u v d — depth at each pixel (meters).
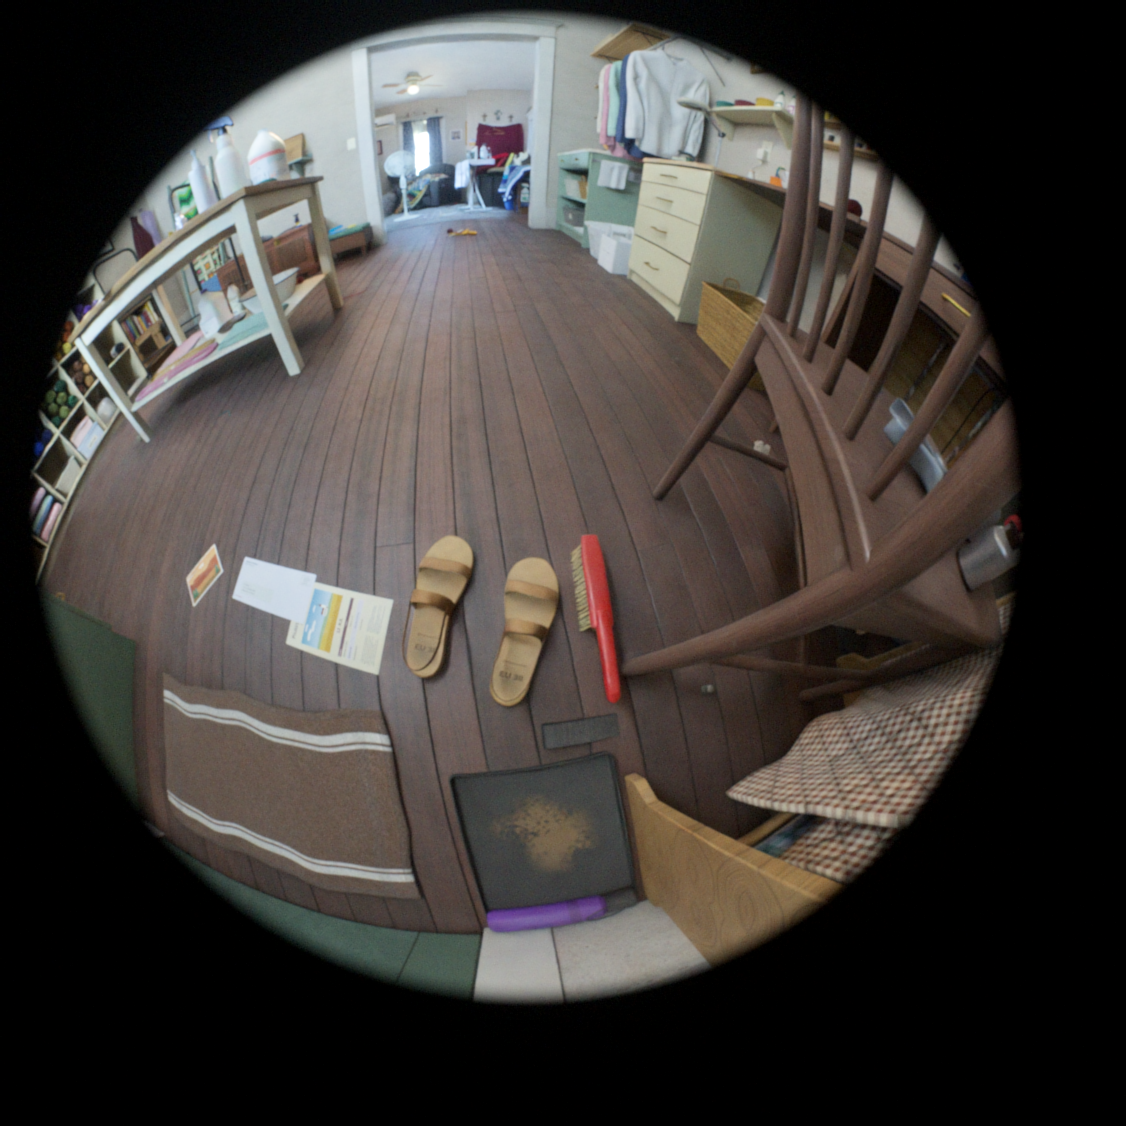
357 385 0.880
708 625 0.534
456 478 0.695
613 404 0.843
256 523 0.615
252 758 0.326
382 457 0.724
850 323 0.137
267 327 0.777
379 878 0.238
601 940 0.145
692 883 0.140
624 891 0.232
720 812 0.323
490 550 0.610
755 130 0.444
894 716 0.125
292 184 0.502
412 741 0.417
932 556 0.065
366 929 0.142
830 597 0.141
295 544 0.594
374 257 1.870
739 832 0.285
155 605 0.446
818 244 0.584
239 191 0.303
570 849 0.311
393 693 0.459
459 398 0.836
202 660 0.413
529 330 1.051
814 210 0.128
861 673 0.265
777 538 0.635
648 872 0.244
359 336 1.062
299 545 0.594
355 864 0.248
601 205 1.583
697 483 0.711
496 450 0.740
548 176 1.860
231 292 0.814
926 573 0.102
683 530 0.643
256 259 0.527
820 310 0.181
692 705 0.454
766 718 0.418
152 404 1.014
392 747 0.406
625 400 0.855
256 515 0.626
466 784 0.380
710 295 0.952
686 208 0.806
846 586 0.128
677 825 0.209
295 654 0.471
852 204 0.219
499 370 0.908
